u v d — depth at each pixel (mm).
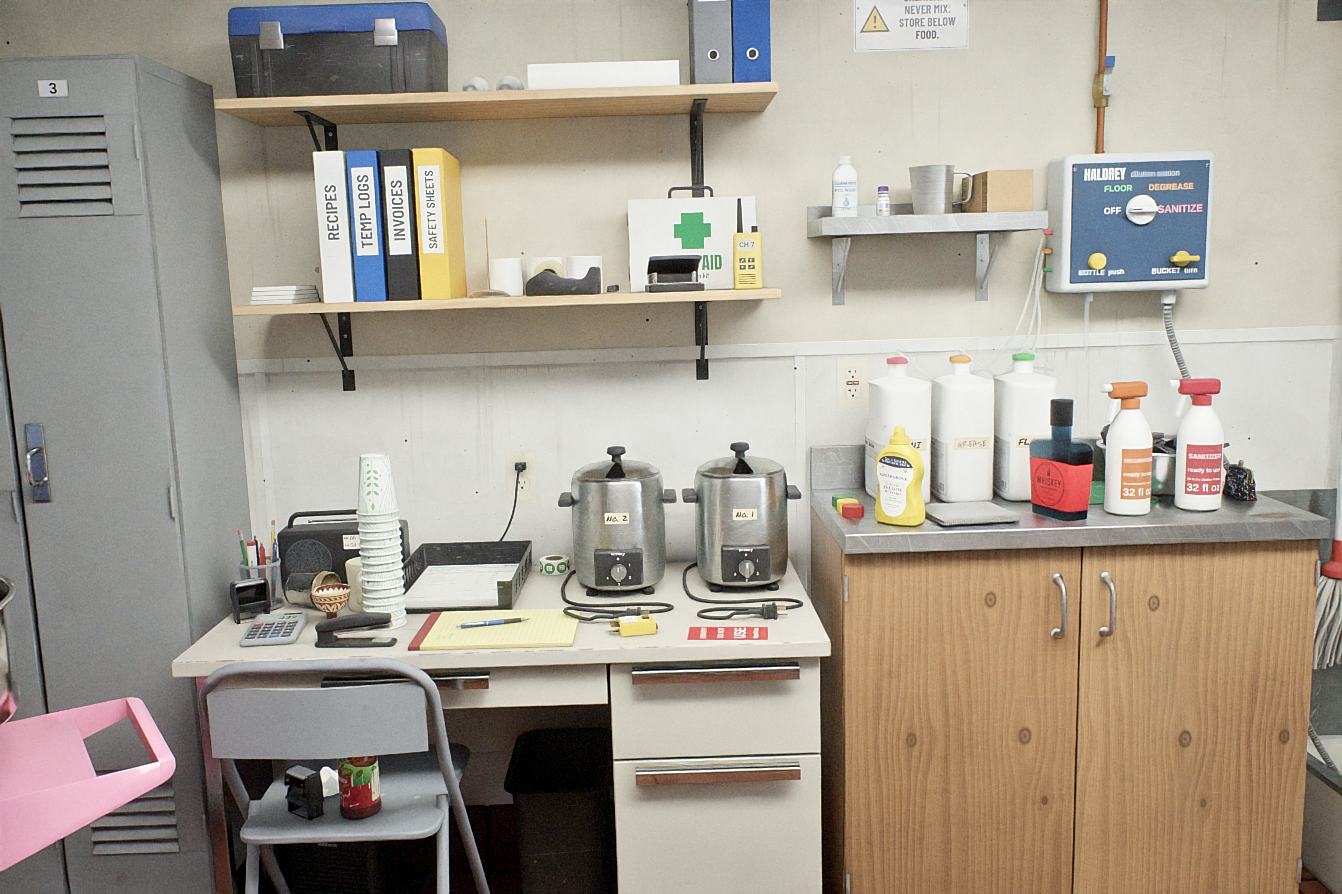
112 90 2064
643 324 2526
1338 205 2497
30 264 2111
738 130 2463
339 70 2211
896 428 2167
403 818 1997
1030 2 2426
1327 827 2482
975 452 2336
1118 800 2234
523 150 2466
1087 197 2374
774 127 2462
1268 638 2185
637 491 2281
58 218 2099
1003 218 2280
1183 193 2374
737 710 2047
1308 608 2176
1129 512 2191
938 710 2202
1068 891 2263
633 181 2478
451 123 2456
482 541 2600
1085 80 2452
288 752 1863
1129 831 2244
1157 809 2237
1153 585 2166
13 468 2172
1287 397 2563
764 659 2032
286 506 2584
